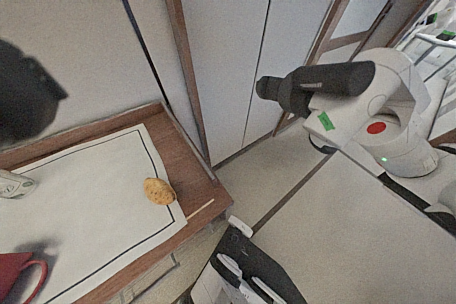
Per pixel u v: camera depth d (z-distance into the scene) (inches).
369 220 44.81
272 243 39.38
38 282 8.80
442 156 8.49
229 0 16.55
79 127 15.45
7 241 10.29
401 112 6.85
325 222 43.66
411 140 7.19
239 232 33.60
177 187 13.86
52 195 12.54
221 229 40.69
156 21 13.88
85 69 13.09
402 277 36.22
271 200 46.85
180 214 12.36
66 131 14.98
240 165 54.37
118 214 12.02
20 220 11.18
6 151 13.01
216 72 22.53
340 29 34.98
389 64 5.52
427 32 106.24
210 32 17.76
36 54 10.77
